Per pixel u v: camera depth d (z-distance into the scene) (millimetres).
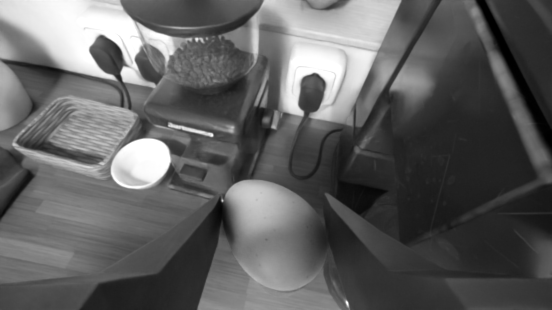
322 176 430
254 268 104
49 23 431
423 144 145
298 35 352
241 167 409
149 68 379
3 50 511
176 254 78
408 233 142
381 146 290
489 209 92
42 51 490
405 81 188
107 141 433
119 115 437
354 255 89
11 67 521
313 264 104
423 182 137
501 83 97
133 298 59
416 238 133
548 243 77
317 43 365
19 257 337
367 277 80
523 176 80
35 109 468
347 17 369
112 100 491
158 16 193
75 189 391
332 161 433
